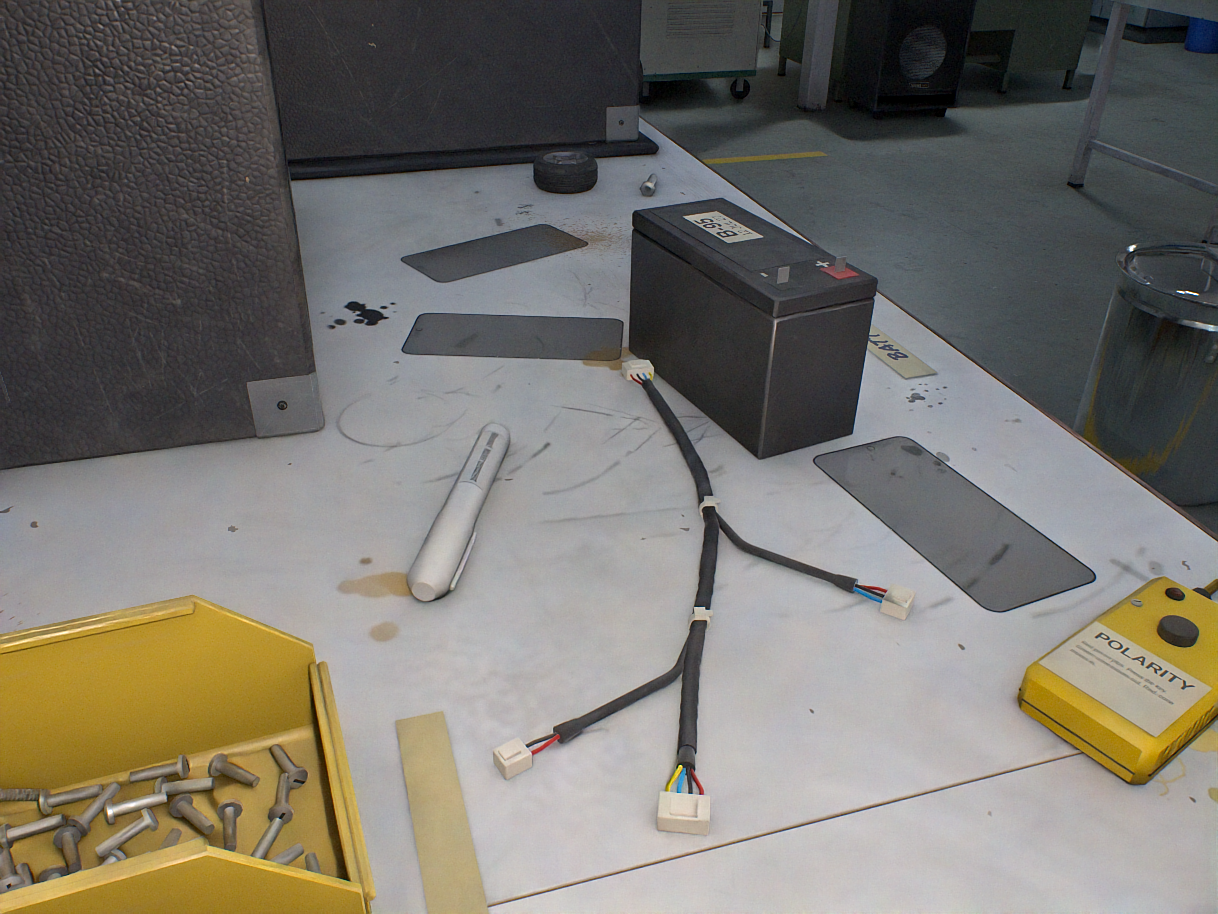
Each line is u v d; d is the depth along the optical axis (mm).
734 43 4687
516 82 999
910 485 529
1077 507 514
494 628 430
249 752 363
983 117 4657
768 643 424
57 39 436
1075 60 5124
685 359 594
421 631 427
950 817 350
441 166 1001
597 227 867
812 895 324
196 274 503
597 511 505
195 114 467
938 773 367
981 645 425
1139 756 353
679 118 4548
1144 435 1903
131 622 320
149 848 329
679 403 602
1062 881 330
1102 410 1965
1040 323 2683
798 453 555
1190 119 4689
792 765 369
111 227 480
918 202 3556
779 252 552
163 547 474
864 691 401
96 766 346
